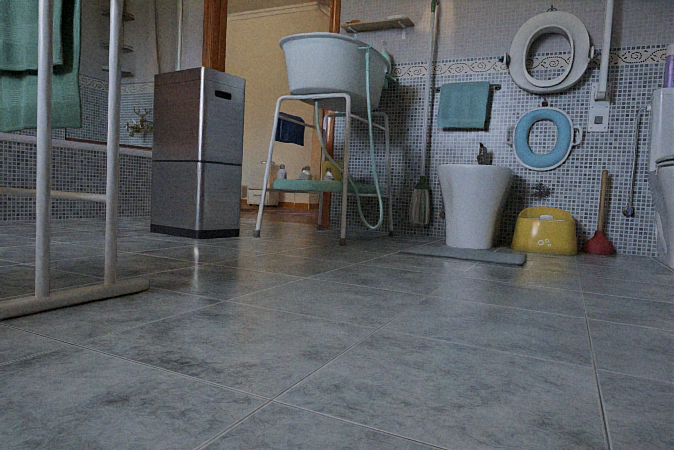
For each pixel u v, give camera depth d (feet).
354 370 2.092
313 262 5.180
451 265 5.516
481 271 5.178
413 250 6.562
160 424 1.535
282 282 3.978
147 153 10.891
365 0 9.748
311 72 7.201
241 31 20.837
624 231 7.906
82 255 4.820
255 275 4.230
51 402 1.645
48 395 1.697
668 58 7.305
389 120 9.615
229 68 21.187
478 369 2.186
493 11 8.679
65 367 1.955
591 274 5.394
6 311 2.537
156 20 12.130
